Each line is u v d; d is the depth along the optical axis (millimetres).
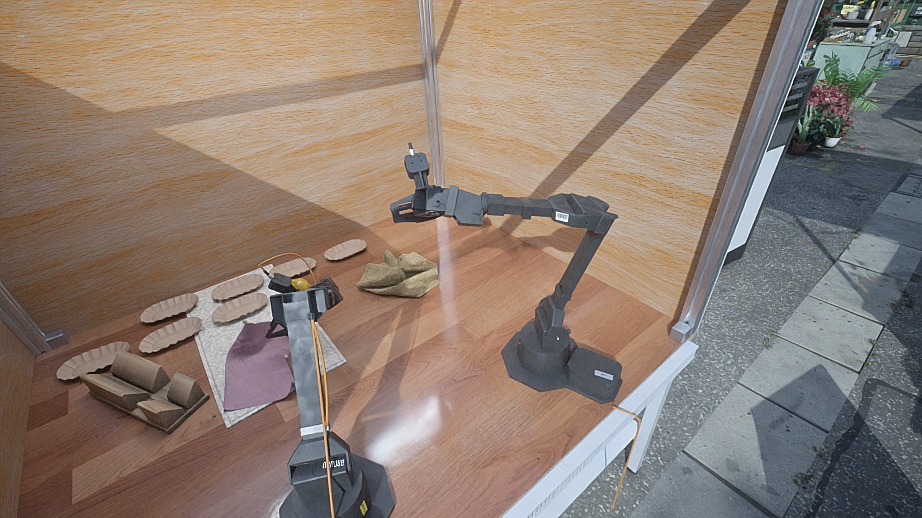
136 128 1121
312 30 1292
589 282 1337
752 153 835
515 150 1418
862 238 2794
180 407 954
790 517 1383
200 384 1049
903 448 1564
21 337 1121
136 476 852
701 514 1403
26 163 1016
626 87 1027
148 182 1188
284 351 1127
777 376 1869
